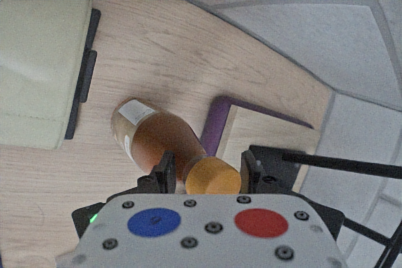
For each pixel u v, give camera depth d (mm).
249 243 71
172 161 169
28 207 258
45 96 93
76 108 244
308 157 376
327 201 605
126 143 232
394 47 195
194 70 335
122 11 250
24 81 84
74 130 253
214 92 369
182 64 321
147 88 304
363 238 503
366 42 220
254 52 389
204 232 78
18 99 86
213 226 80
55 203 279
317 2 188
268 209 93
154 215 89
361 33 205
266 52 405
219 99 348
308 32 273
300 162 388
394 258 182
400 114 462
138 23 266
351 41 238
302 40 314
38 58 85
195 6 300
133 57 279
